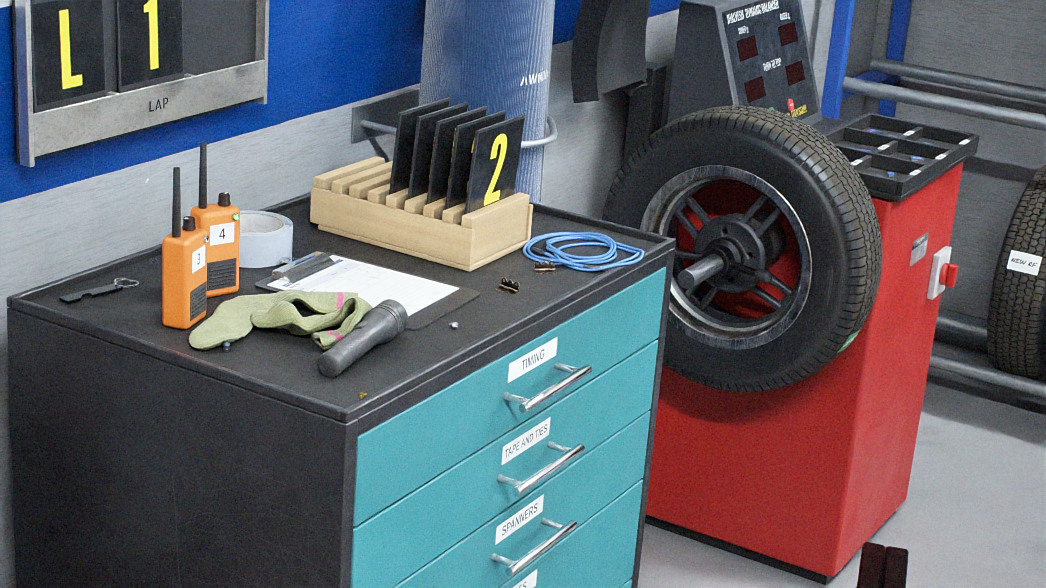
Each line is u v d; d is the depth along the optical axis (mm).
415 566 2071
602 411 2432
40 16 2104
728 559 3678
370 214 2398
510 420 2193
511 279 2321
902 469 3839
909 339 3627
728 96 3423
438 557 2119
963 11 4712
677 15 3720
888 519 3910
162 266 2045
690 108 3474
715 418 3612
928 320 3722
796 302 3252
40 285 2143
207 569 2038
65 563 2173
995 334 4315
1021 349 4292
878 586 3129
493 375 2124
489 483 2186
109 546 2120
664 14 3663
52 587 2199
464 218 2321
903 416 3737
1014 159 4746
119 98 2239
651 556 3665
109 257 2353
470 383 2079
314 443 1895
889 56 4800
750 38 3505
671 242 2497
